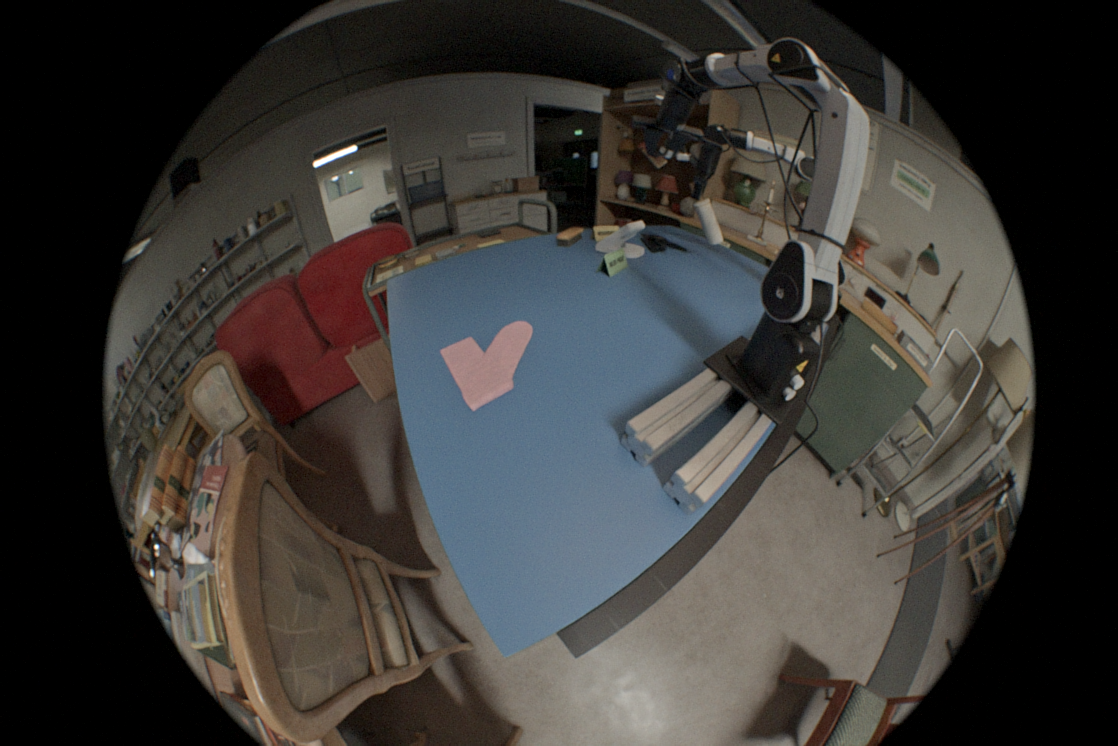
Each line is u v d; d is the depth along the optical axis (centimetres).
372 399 140.5
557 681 56.8
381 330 81.1
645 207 171.8
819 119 42.4
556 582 18.7
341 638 19.1
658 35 63.3
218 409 42.8
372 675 20.0
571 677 58.0
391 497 103.3
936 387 48.9
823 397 99.2
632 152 178.0
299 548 22.0
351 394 147.4
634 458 27.0
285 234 137.2
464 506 23.0
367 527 91.1
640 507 23.4
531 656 63.7
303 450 113.5
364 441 123.1
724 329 45.1
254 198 77.7
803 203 86.7
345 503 96.9
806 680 27.9
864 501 89.2
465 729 36.4
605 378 35.0
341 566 33.5
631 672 58.5
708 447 23.2
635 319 45.4
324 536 33.5
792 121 59.0
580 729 41.0
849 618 46.3
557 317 45.2
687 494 21.2
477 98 158.3
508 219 267.0
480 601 17.1
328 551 31.7
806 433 114.9
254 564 10.2
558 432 29.2
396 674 26.4
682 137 32.0
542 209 279.5
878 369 65.1
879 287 63.8
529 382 34.4
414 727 30.9
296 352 98.7
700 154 44.1
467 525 21.8
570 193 695.3
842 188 9.4
